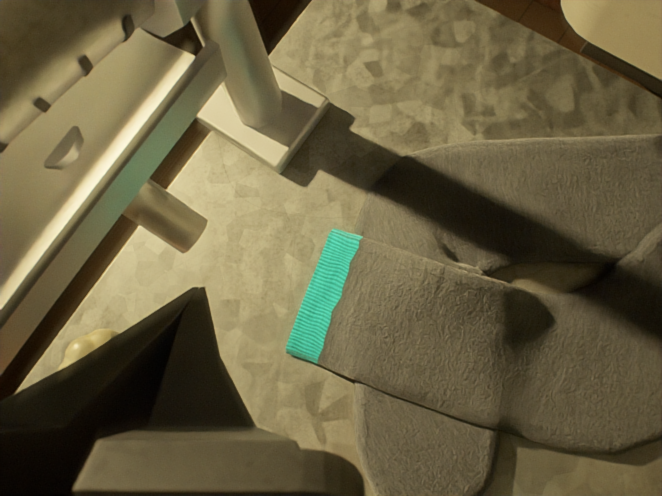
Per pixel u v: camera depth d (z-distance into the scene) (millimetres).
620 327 272
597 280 286
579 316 275
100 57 93
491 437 267
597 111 307
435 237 287
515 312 268
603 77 311
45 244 118
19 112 83
